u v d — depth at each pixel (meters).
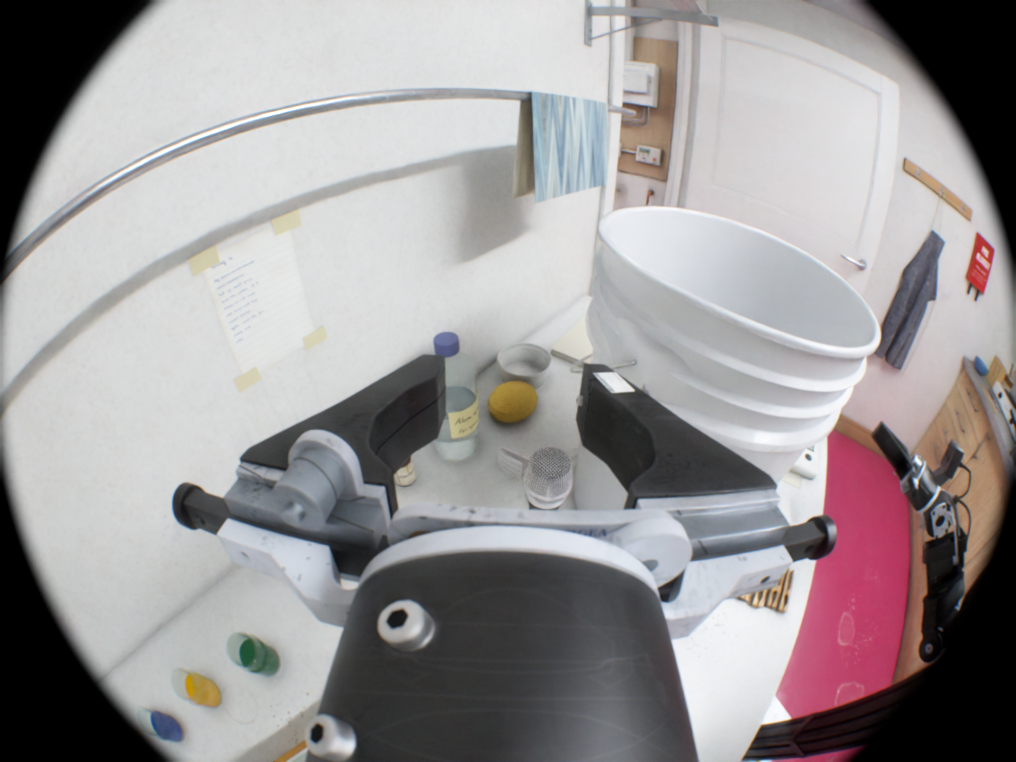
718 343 0.227
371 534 0.068
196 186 0.223
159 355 0.252
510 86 0.474
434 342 0.471
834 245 1.192
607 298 0.320
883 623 0.725
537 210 0.679
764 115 1.108
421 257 0.505
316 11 0.206
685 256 0.447
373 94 0.220
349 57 0.273
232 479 0.370
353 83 0.297
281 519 0.069
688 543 0.053
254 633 0.324
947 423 0.954
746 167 1.316
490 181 0.545
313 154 0.310
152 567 0.269
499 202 0.585
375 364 0.516
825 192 1.108
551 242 0.767
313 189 0.332
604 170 0.539
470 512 0.057
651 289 0.253
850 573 1.006
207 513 0.068
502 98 0.325
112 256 0.174
